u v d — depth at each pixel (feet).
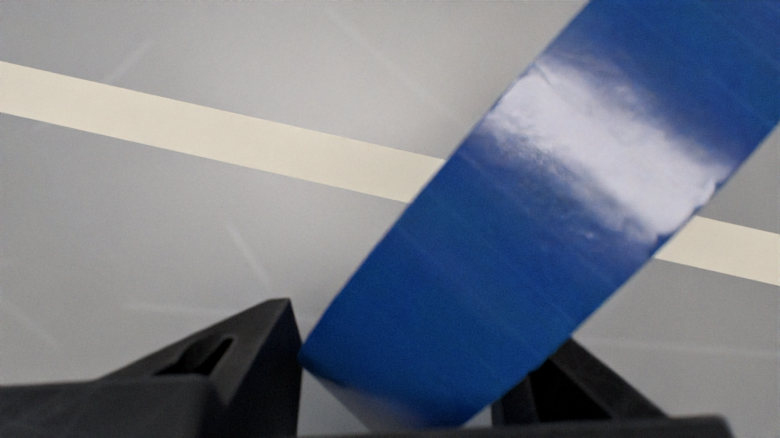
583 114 0.240
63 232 0.836
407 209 0.260
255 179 0.832
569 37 0.241
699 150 0.234
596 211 0.240
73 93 0.832
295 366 0.408
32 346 0.840
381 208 0.831
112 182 0.834
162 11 0.829
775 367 0.830
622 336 0.831
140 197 0.834
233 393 0.284
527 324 0.254
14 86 0.833
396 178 0.830
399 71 0.828
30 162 0.835
